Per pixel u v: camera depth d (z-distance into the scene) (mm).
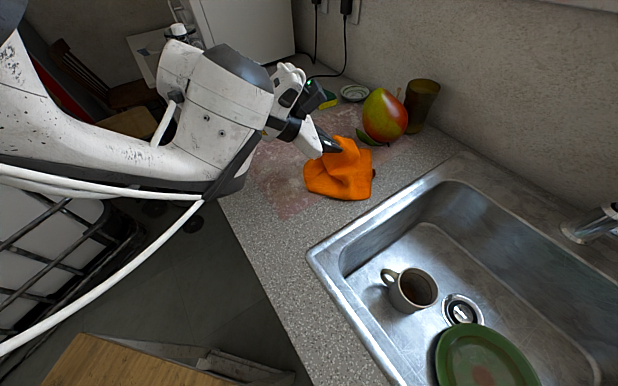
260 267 415
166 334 1158
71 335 1177
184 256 1415
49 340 1168
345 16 685
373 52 693
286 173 554
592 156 406
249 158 290
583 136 404
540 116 439
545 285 461
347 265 512
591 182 423
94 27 1656
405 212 507
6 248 928
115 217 1319
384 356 323
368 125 548
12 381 1071
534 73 418
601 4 312
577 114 397
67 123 152
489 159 550
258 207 497
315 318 360
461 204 541
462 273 555
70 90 1534
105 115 1948
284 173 554
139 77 1990
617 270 379
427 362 453
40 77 1380
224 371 934
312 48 935
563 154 438
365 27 674
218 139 246
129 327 1186
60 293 1216
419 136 615
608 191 410
